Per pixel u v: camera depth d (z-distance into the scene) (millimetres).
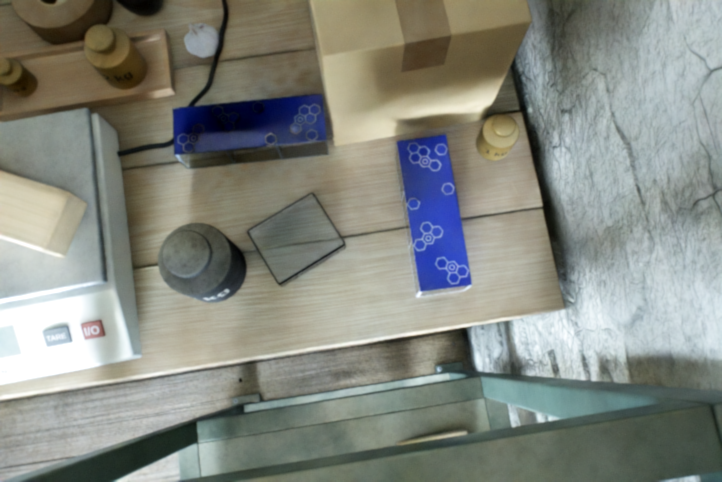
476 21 598
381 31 597
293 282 796
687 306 530
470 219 812
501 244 804
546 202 849
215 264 707
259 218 816
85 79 853
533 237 806
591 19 627
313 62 865
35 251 711
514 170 826
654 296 587
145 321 787
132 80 833
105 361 738
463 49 629
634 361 655
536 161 847
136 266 804
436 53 625
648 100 526
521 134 837
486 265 798
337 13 601
